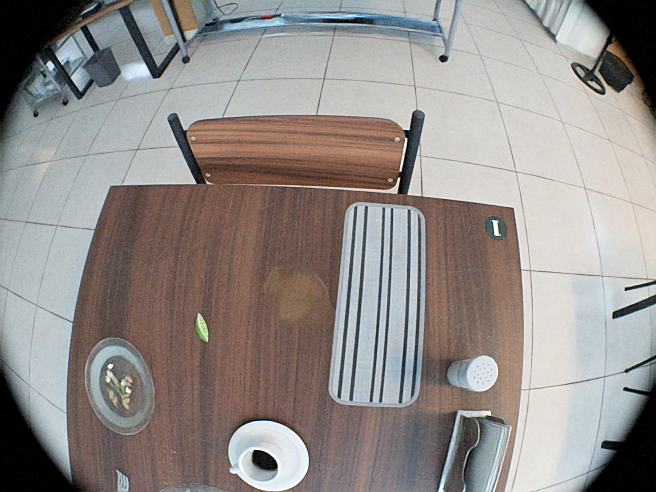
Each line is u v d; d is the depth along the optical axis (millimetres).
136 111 1693
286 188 523
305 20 1786
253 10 2096
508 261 462
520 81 1672
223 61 1802
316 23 1730
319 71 1690
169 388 409
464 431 344
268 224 501
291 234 493
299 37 1856
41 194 1524
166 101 1693
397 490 344
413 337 426
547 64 1787
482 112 1545
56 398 1032
